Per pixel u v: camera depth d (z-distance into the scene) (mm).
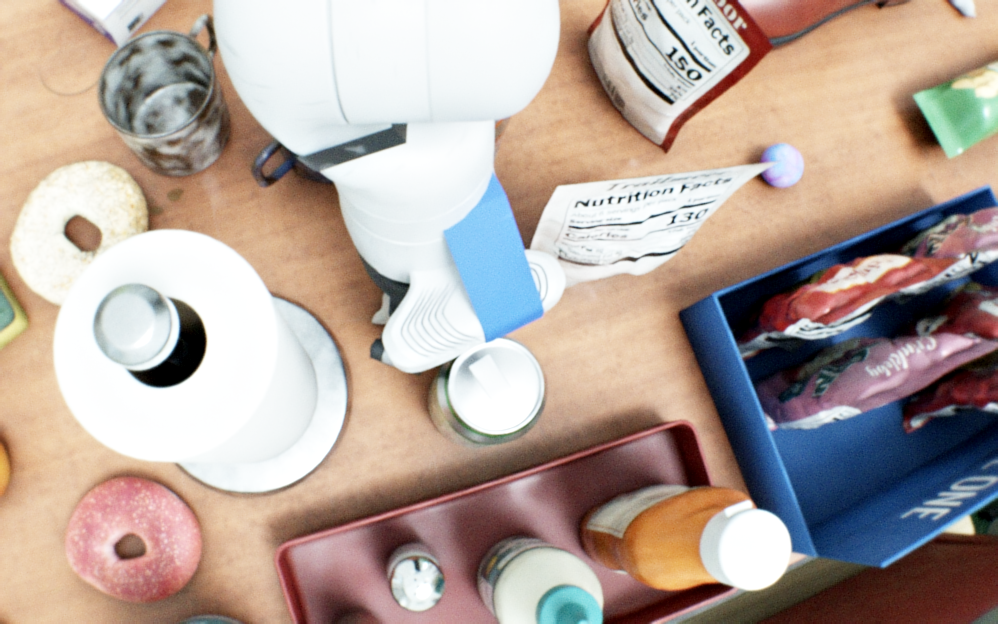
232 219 575
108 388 315
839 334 637
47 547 501
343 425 549
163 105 580
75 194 525
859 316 525
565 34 656
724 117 665
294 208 585
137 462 526
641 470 584
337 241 585
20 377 522
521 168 623
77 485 515
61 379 312
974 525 1188
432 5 210
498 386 462
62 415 523
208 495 531
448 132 299
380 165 291
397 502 553
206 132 533
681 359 612
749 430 563
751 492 592
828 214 663
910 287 494
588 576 443
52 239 519
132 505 495
